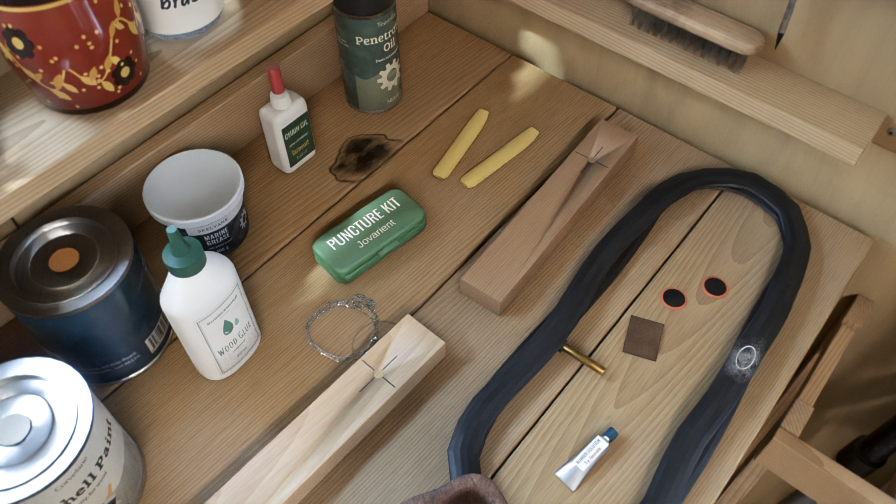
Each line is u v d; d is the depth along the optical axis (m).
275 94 0.736
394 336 0.659
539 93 0.877
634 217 0.744
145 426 0.636
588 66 0.880
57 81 0.534
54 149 0.550
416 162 0.813
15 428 0.514
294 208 0.776
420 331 0.662
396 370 0.639
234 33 0.628
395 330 0.662
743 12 0.690
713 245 0.746
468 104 0.867
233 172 0.713
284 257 0.739
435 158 0.817
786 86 0.683
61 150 0.549
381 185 0.794
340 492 0.602
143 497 0.600
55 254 0.601
